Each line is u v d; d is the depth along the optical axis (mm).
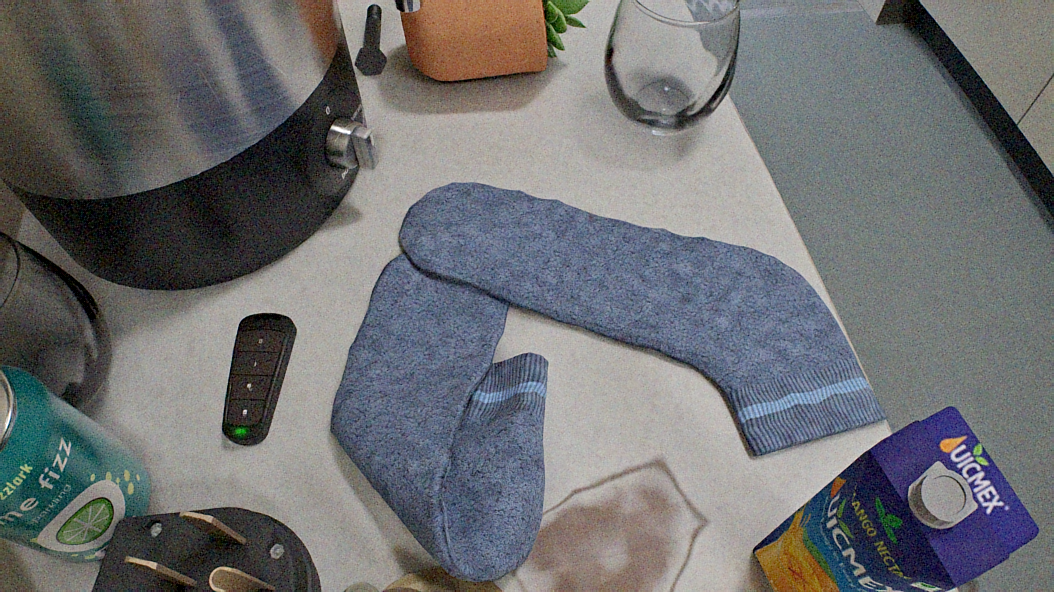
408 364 377
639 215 444
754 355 382
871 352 1216
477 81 511
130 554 290
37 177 318
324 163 402
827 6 1749
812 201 1399
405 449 324
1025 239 1352
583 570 330
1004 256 1329
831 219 1374
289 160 376
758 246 432
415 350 384
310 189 402
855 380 374
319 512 345
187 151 325
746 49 1650
